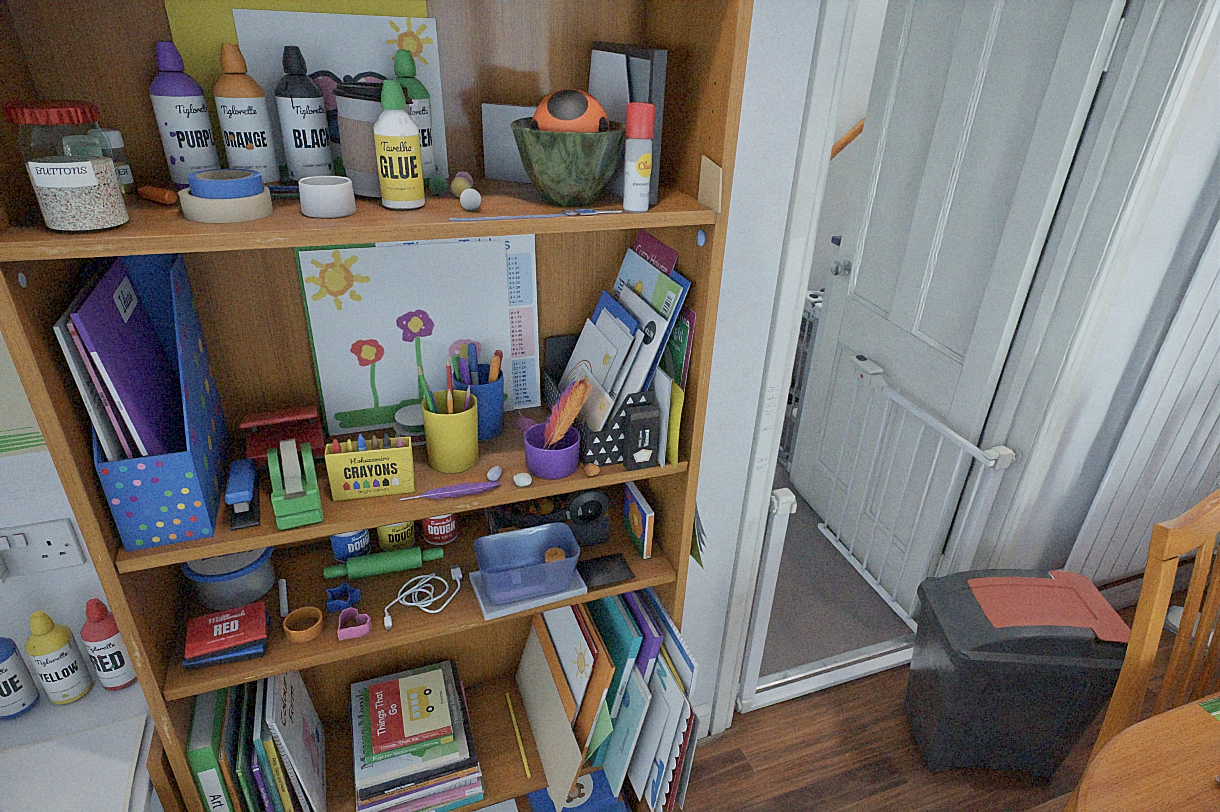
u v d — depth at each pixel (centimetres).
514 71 102.5
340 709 146.0
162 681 99.0
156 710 98.5
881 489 246.2
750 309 138.0
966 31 190.2
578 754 126.5
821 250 345.6
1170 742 113.2
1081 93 161.2
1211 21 143.0
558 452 103.7
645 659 128.0
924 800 182.8
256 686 129.2
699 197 96.3
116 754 106.0
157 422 91.4
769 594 183.4
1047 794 185.9
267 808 116.5
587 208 91.3
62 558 112.9
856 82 311.4
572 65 104.9
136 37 86.5
